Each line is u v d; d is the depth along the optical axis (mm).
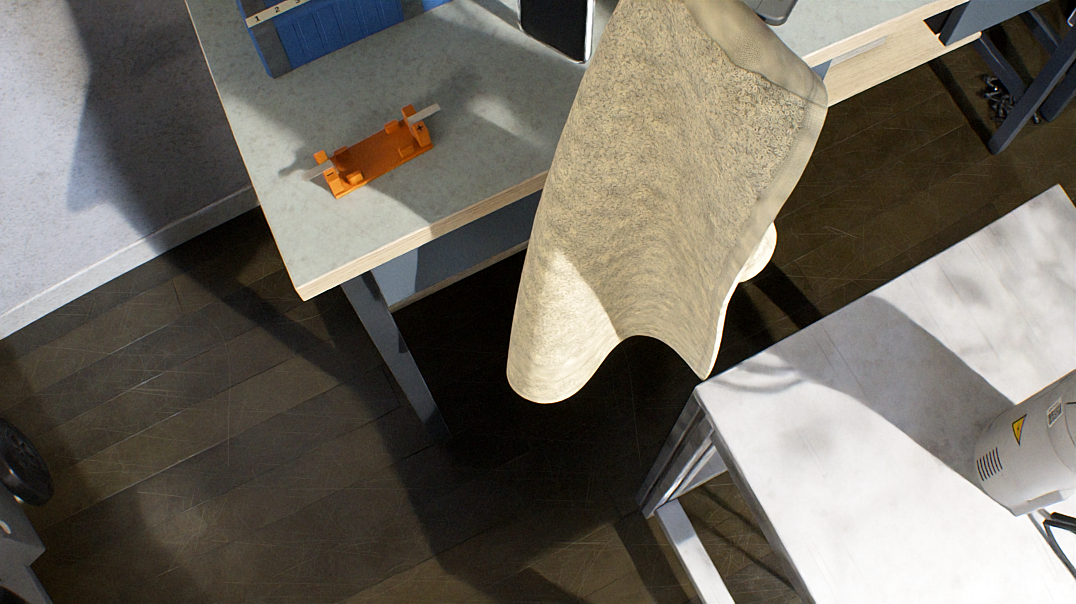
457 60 781
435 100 765
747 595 1359
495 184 733
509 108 761
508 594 1364
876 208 1617
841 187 1634
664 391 1489
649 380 1496
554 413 1476
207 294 1559
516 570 1379
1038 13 1592
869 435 777
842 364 803
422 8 790
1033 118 1699
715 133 403
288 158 745
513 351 780
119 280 1571
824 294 1553
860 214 1612
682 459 968
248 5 721
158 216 1503
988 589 720
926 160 1657
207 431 1463
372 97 767
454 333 1530
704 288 564
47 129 1177
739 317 1537
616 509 1415
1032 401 678
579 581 1372
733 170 409
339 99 767
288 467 1441
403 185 734
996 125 1691
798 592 769
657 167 508
